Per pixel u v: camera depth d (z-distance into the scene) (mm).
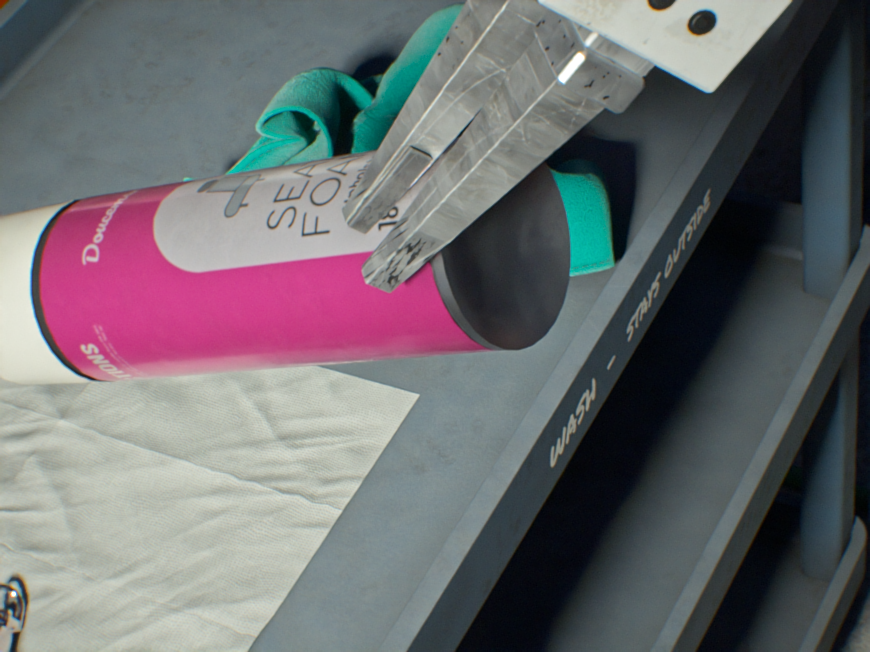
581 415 1071
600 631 1390
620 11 566
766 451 1432
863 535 1783
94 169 1267
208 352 713
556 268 685
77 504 1078
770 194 2233
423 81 638
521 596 1418
